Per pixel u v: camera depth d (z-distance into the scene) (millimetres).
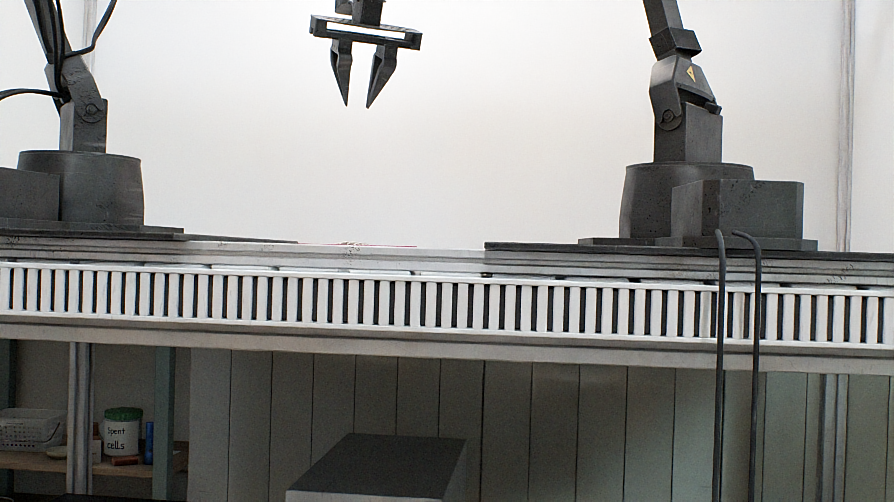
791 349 709
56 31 848
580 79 1789
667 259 713
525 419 1924
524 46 1801
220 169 1866
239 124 1862
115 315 716
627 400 1908
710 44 1763
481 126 1809
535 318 685
